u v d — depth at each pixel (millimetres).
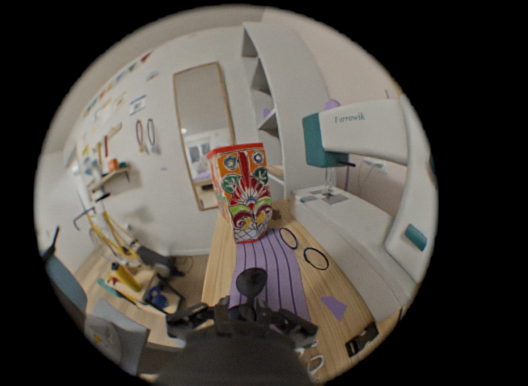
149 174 852
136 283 381
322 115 154
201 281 890
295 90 312
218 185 229
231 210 227
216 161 191
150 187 900
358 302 72
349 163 168
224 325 58
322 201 240
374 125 59
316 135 192
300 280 161
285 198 521
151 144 721
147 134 707
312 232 245
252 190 231
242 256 246
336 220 166
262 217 261
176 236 1126
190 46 329
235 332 56
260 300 125
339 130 131
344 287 112
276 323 81
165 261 818
